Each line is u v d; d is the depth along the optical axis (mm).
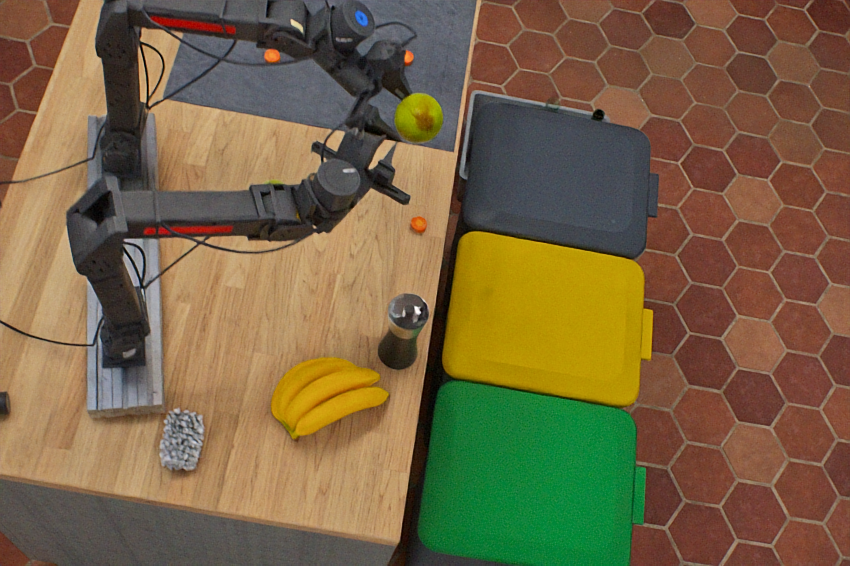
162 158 1945
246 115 2010
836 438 2859
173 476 1686
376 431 1762
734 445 2811
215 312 1821
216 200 1414
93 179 1861
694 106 3310
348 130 1609
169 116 1987
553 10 3414
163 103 1998
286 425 1735
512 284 2222
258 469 1708
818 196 3215
